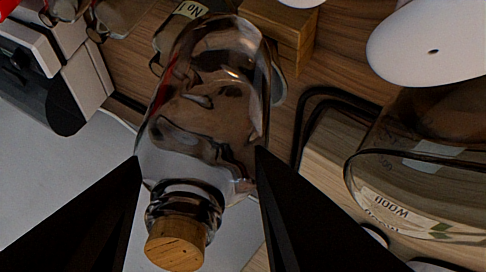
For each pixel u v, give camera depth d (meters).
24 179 0.735
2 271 0.086
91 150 0.700
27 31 0.467
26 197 0.719
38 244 0.092
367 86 0.259
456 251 0.265
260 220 0.549
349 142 0.291
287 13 0.244
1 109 0.822
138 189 0.126
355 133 0.291
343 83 0.275
